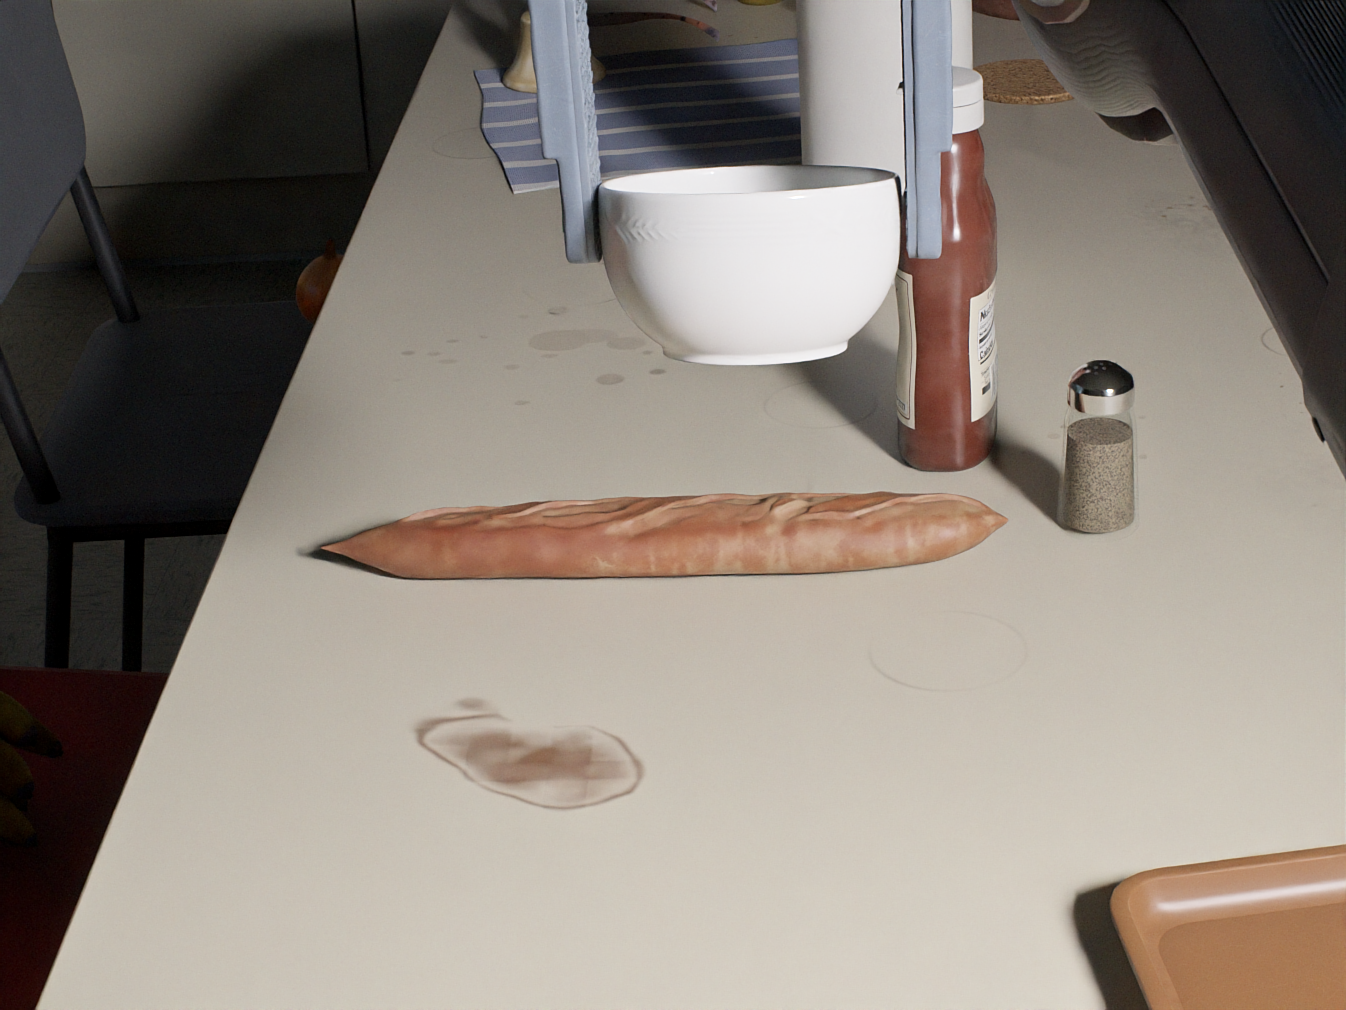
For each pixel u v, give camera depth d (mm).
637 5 2175
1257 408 1381
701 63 2006
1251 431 1355
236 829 1064
